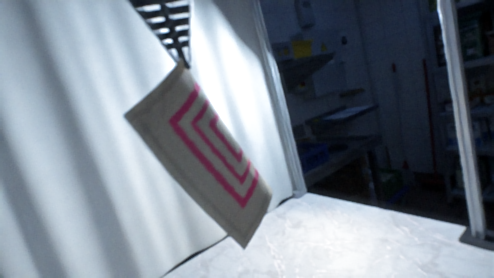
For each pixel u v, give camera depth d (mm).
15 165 570
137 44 727
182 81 239
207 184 243
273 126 1005
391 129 2839
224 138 263
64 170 634
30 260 589
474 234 551
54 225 604
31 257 591
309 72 1929
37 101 607
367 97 2829
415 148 2691
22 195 578
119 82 703
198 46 831
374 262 573
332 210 847
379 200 1743
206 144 247
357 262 587
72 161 643
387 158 2982
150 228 727
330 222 780
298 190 1019
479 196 533
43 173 602
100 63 676
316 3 2402
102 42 682
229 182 257
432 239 595
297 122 2233
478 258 510
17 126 575
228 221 252
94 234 668
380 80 2774
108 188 667
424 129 2564
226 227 250
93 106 656
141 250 708
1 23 574
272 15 2103
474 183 523
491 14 1940
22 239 583
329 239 699
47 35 608
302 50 1715
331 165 1388
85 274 643
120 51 708
